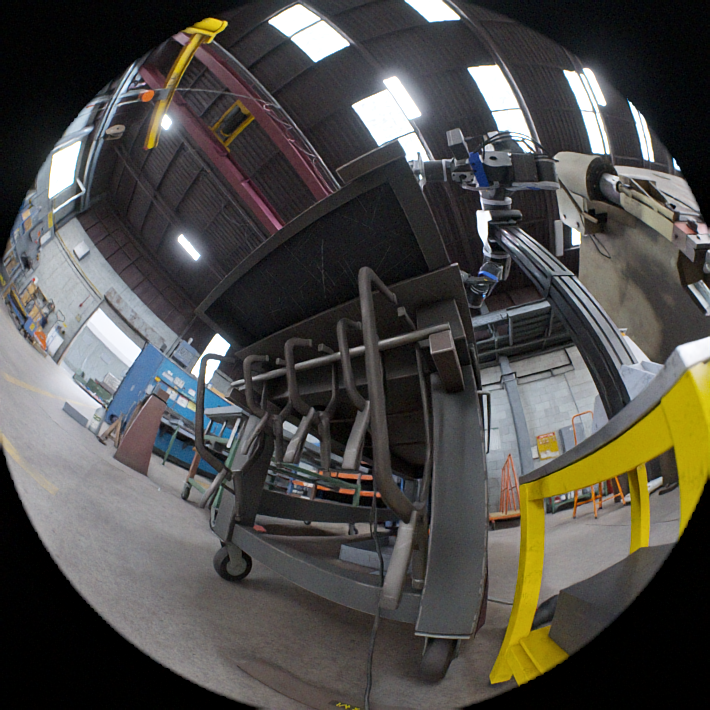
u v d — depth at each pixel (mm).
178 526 587
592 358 203
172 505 826
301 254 515
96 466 481
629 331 945
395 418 1025
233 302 676
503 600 200
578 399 3372
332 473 4303
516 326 4364
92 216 3186
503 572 556
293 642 158
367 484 4893
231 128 2703
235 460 627
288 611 296
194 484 1121
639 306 736
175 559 311
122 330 5453
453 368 353
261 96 2397
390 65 1911
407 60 1702
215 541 650
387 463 174
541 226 4549
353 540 876
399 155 222
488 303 6956
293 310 675
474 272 5982
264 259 534
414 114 2757
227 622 152
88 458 465
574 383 3633
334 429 1045
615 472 69
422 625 142
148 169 3580
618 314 1083
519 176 277
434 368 464
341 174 256
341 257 511
